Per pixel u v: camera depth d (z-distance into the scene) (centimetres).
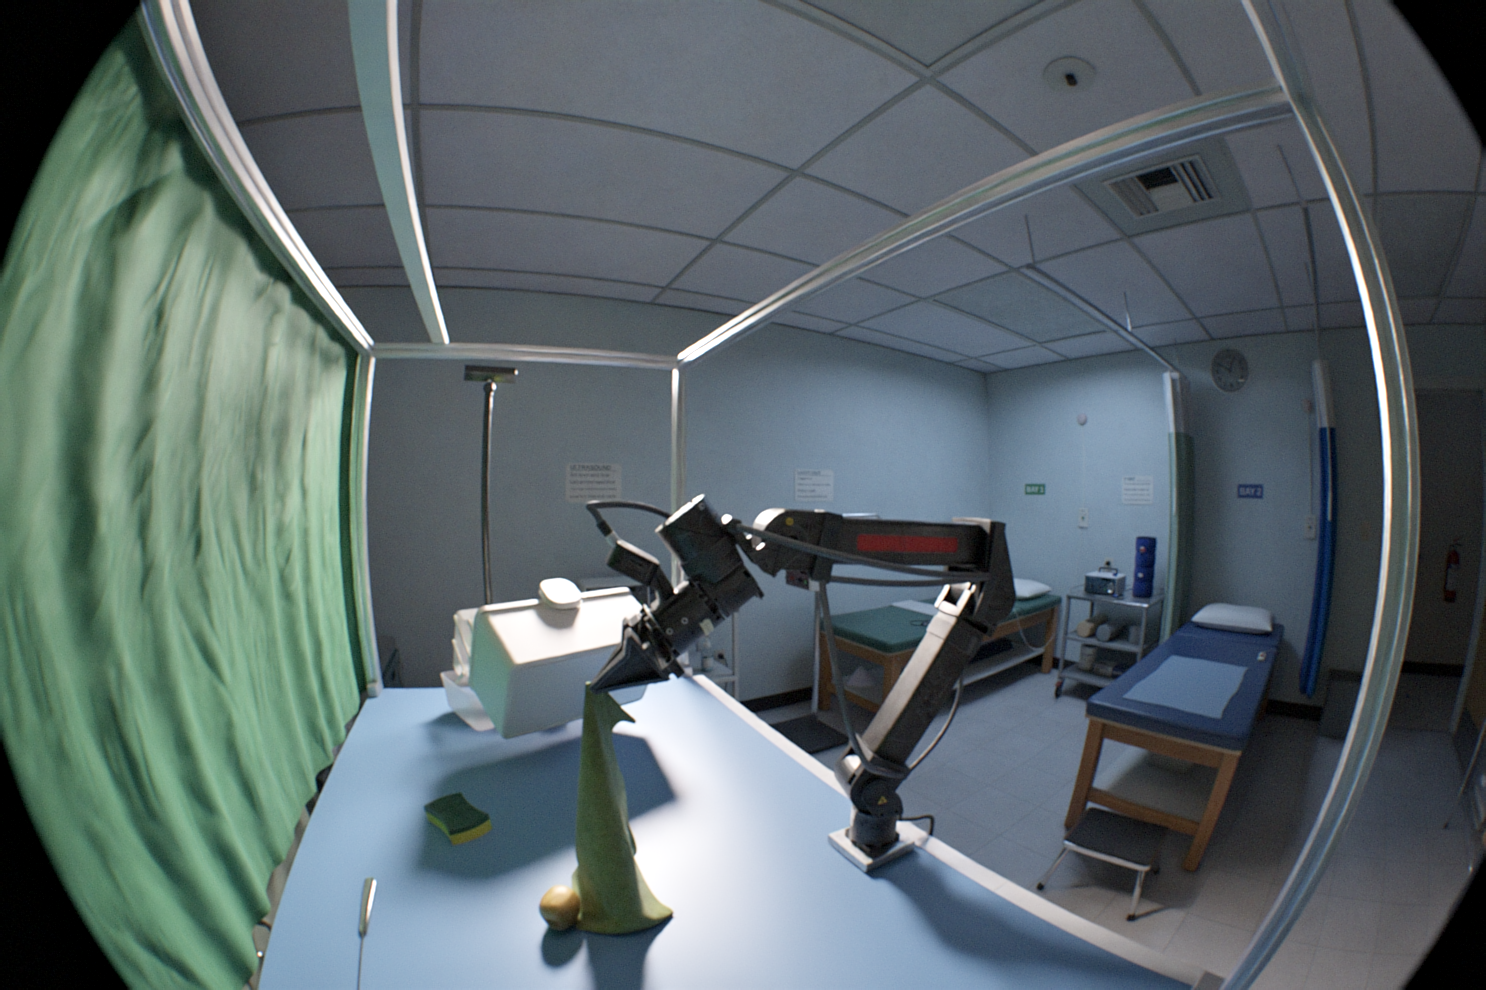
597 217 175.5
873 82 102.3
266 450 48.4
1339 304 134.6
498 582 240.8
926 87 101.4
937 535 56.1
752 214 180.3
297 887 29.7
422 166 118.2
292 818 40.3
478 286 227.3
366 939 27.9
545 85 96.4
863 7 75.2
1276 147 69.9
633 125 120.7
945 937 39.5
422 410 218.7
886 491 367.1
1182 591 254.3
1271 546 216.0
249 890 21.8
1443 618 119.2
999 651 357.5
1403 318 104.6
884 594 368.5
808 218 182.9
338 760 61.2
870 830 55.7
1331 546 155.0
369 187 119.2
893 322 308.2
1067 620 307.4
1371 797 79.4
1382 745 104.6
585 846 44.7
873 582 52.2
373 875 38.5
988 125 113.1
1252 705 121.5
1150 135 28.0
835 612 346.5
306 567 64.8
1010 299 250.3
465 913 38.1
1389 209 53.3
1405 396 13.1
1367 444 149.5
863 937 41.3
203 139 15.2
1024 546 396.8
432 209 146.0
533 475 249.6
